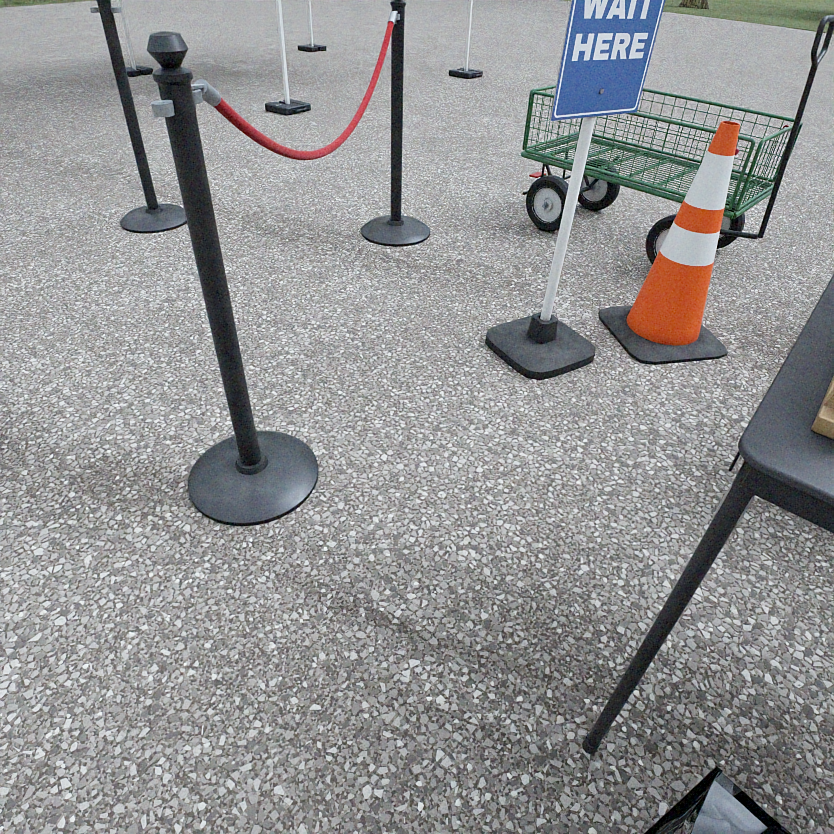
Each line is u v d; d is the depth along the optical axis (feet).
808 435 1.744
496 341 6.191
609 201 9.354
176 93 2.838
